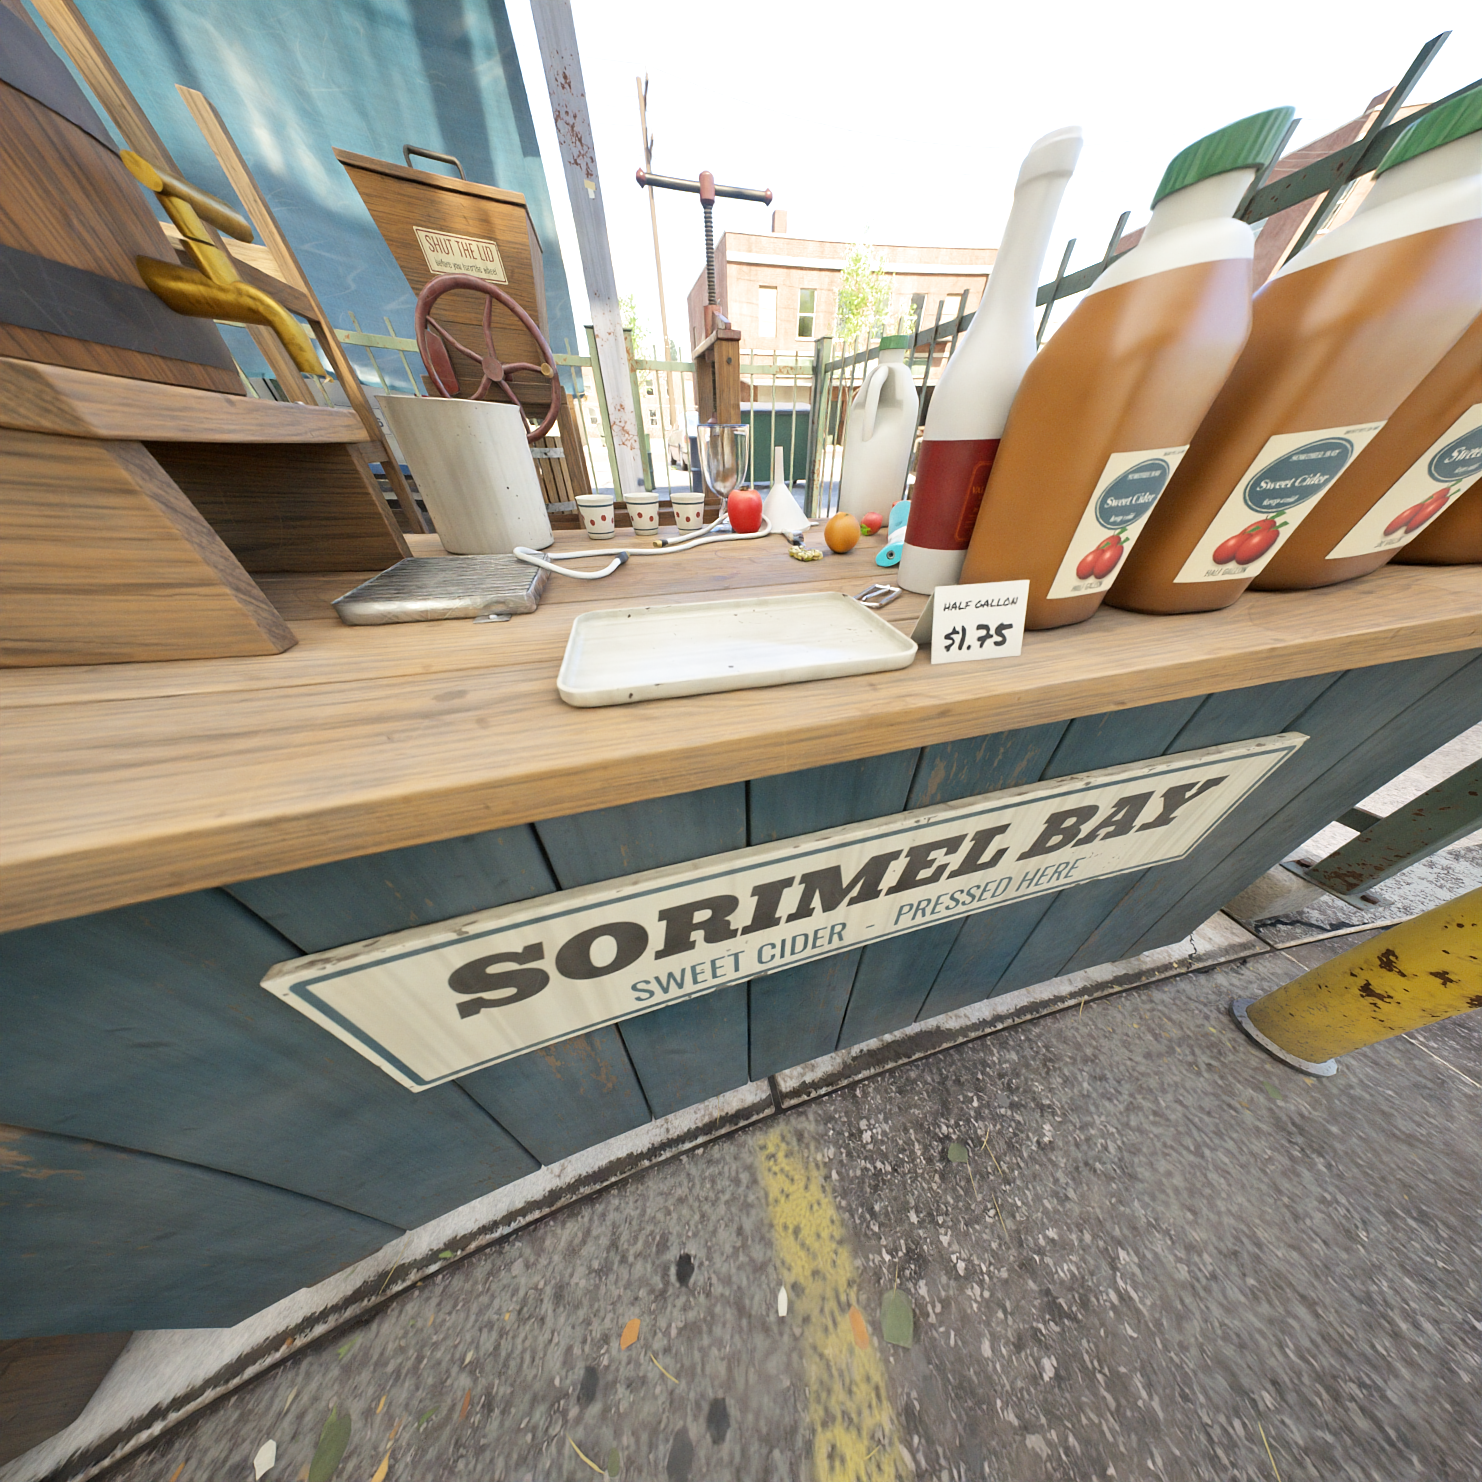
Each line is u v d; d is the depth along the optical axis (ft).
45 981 0.795
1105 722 1.235
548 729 0.819
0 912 0.636
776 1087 2.409
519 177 7.046
